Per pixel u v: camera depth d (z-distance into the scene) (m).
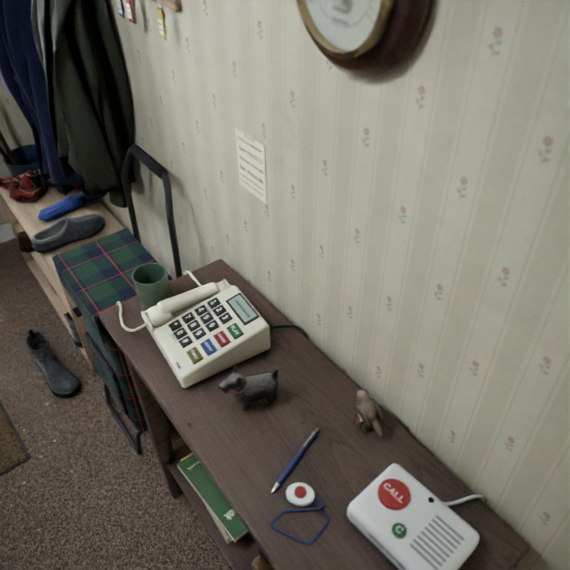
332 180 0.906
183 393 1.068
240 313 1.130
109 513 1.691
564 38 0.519
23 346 2.224
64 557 1.593
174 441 1.881
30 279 2.542
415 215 0.780
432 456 0.958
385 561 0.826
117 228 2.047
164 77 1.274
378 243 0.874
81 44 1.365
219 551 1.601
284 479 0.924
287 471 0.931
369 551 0.837
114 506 1.708
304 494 0.891
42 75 1.725
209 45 1.052
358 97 0.777
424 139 0.710
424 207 0.759
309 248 1.054
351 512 0.849
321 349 1.183
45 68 1.438
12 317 2.352
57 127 1.549
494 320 0.738
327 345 1.153
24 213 2.131
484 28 0.581
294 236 1.082
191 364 1.064
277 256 1.175
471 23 0.590
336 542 0.848
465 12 0.591
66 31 1.371
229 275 1.337
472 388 0.831
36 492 1.746
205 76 1.113
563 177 0.576
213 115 1.153
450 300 0.792
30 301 2.428
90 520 1.675
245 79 0.997
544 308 0.663
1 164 2.578
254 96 0.996
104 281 1.490
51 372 2.039
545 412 0.730
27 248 2.265
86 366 2.140
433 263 0.790
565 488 0.756
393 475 0.887
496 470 0.863
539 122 0.573
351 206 0.893
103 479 1.778
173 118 1.326
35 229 2.048
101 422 1.943
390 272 0.879
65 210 2.105
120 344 1.169
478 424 0.853
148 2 1.187
